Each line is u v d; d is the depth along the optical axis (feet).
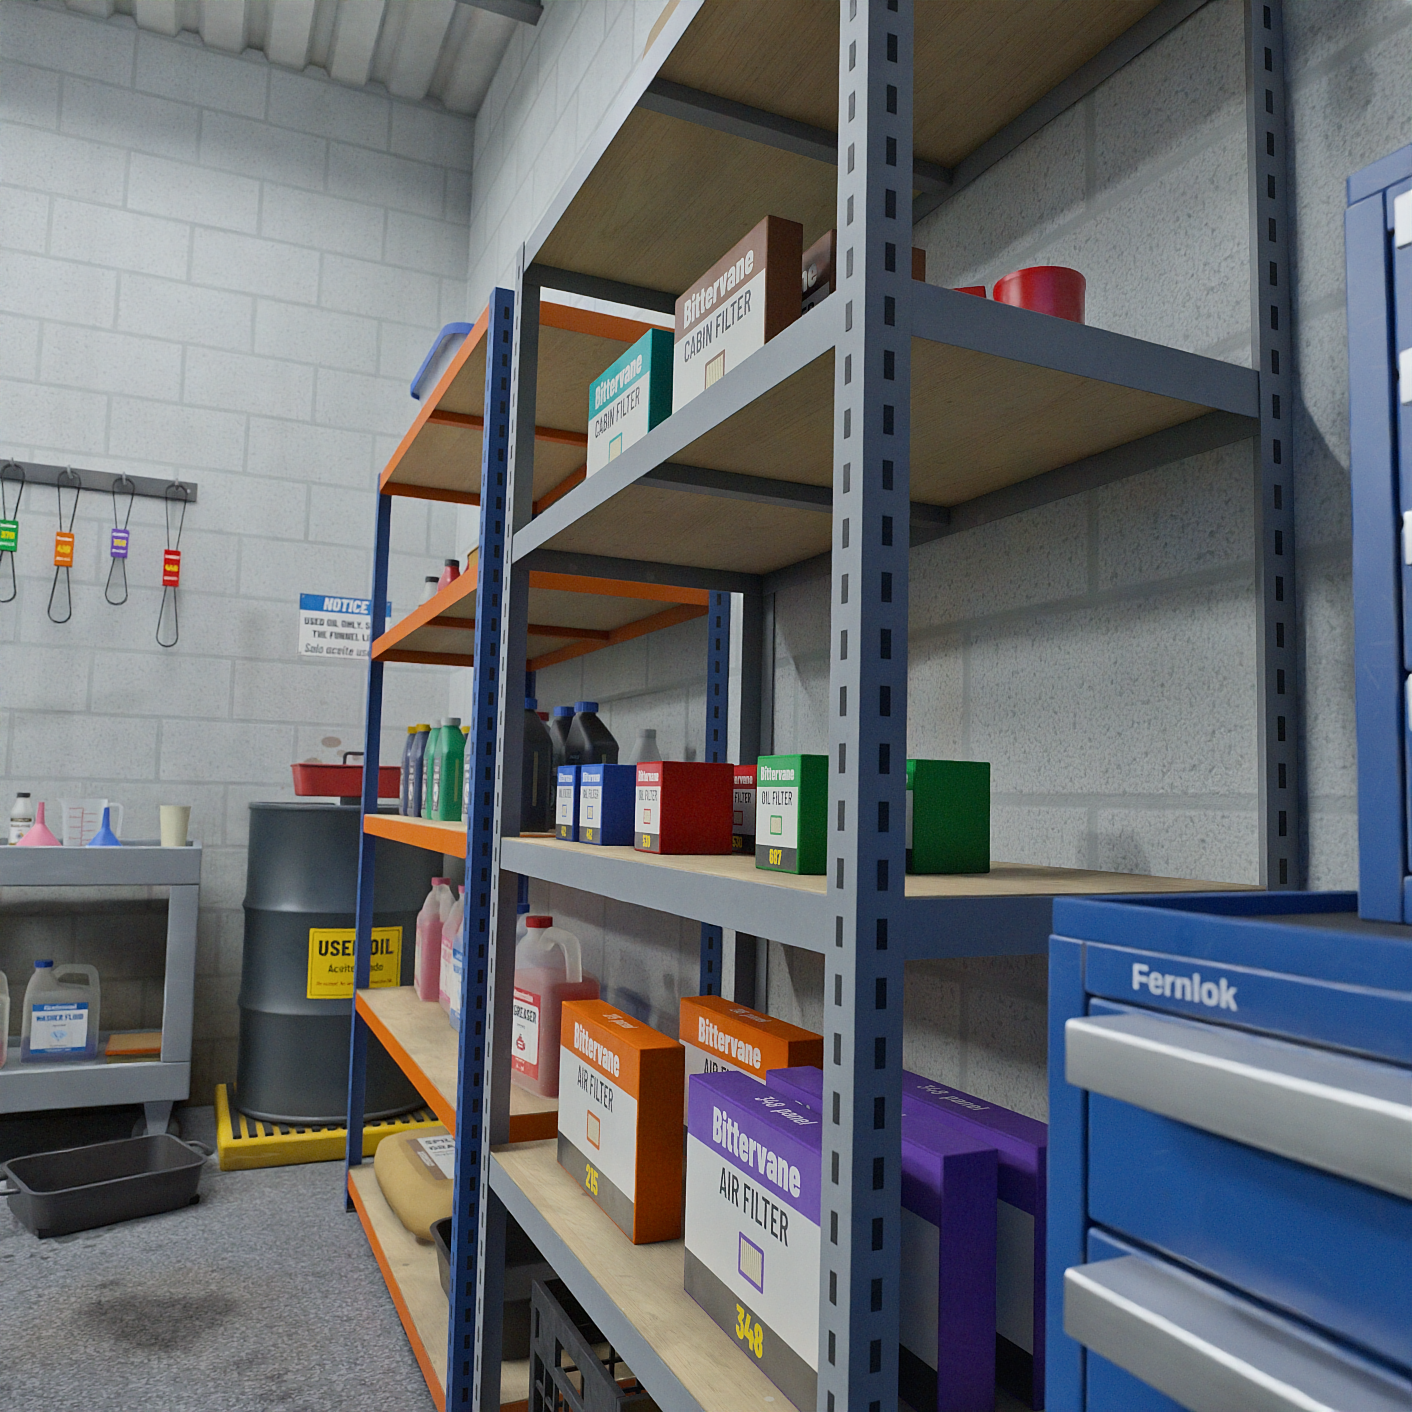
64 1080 9.562
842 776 2.459
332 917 10.257
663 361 4.458
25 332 11.309
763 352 2.942
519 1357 5.919
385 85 12.966
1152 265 3.560
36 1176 8.832
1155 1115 1.421
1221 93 3.342
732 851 4.248
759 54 3.856
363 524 12.624
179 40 12.083
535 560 5.347
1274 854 2.929
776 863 3.171
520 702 5.284
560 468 8.865
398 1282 6.811
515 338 5.330
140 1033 10.835
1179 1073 1.253
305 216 12.545
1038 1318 2.960
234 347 12.150
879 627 2.447
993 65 3.880
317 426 12.473
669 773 3.971
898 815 2.440
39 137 11.457
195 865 10.097
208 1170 9.636
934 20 3.662
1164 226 3.522
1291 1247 1.237
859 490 2.459
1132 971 1.469
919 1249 2.959
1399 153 1.708
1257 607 3.124
